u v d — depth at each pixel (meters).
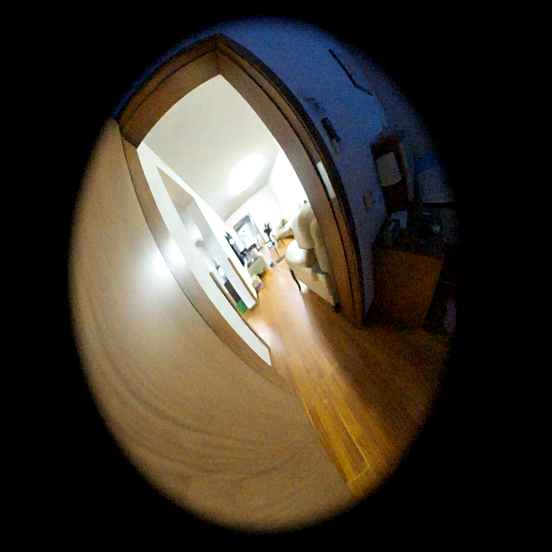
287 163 2.862
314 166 0.346
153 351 0.103
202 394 0.145
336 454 0.194
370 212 0.414
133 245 0.135
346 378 0.473
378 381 0.300
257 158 2.429
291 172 3.000
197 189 1.735
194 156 1.067
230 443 0.105
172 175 0.869
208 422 0.110
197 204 1.571
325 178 0.341
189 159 1.035
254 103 0.305
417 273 0.186
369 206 0.371
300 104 0.220
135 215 0.159
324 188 0.374
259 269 3.245
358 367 0.456
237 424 0.154
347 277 0.522
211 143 1.110
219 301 0.758
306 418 0.433
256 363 0.559
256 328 1.660
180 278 0.345
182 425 0.071
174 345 0.158
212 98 0.527
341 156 0.313
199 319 0.305
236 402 0.206
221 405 0.164
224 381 0.229
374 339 0.471
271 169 3.723
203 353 0.230
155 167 0.499
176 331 0.184
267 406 0.293
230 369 0.289
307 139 0.285
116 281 0.072
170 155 0.727
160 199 0.491
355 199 0.371
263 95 0.236
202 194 2.008
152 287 0.166
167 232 0.376
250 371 0.389
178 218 0.687
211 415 0.126
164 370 0.105
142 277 0.143
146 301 0.134
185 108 0.428
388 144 0.204
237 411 0.185
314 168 0.348
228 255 1.947
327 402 0.452
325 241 0.586
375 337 0.472
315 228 0.630
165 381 0.095
